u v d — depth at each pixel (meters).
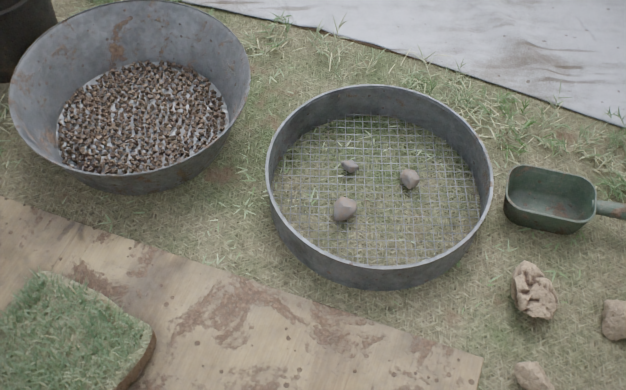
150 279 0.951
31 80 1.066
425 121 1.110
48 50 1.093
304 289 0.959
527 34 1.231
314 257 0.944
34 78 1.072
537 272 0.928
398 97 1.094
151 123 1.110
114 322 0.870
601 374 0.899
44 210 1.011
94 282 0.947
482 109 1.147
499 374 0.897
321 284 0.964
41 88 1.085
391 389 0.871
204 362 0.887
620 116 1.113
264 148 1.095
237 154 1.087
